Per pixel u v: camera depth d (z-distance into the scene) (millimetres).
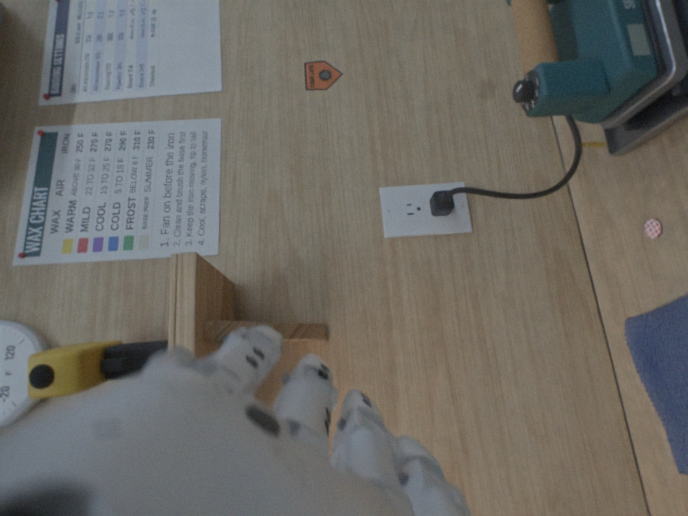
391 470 90
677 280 389
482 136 567
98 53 598
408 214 534
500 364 485
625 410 471
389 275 513
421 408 471
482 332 495
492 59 602
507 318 500
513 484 451
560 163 557
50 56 596
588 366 485
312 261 517
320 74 592
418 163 555
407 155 558
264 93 583
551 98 363
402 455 119
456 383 479
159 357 63
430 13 624
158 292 506
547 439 463
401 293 507
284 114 574
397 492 80
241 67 595
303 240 525
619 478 453
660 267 407
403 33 613
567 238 528
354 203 539
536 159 558
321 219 533
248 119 572
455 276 513
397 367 483
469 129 570
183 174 547
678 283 388
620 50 347
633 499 447
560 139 561
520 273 515
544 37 376
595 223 500
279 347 127
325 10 624
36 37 607
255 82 588
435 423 467
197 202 536
